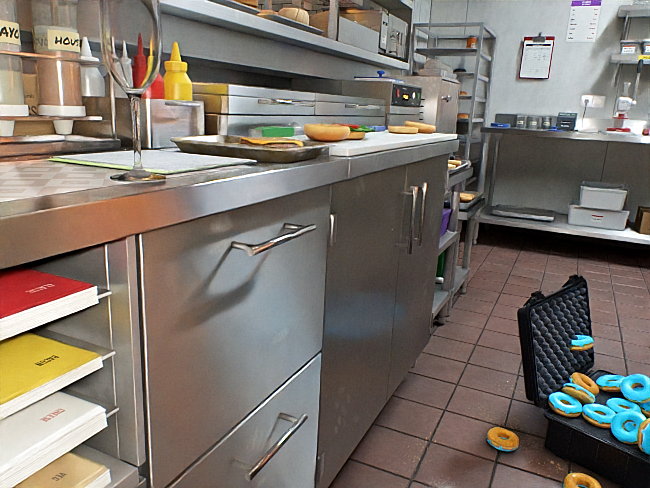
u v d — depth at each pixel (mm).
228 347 729
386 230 1294
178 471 668
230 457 781
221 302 697
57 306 480
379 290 1318
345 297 1110
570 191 4346
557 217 4214
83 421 530
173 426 645
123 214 484
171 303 606
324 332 1036
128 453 605
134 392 578
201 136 950
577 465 1564
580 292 1872
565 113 4079
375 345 1360
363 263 1179
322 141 1068
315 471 1108
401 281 1492
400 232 1407
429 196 1635
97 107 945
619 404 1635
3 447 485
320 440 1107
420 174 1499
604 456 1490
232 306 722
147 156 750
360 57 2305
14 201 433
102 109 941
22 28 1029
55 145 783
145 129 908
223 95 1035
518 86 4345
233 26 1561
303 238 887
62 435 508
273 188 720
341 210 1017
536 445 1650
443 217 2264
